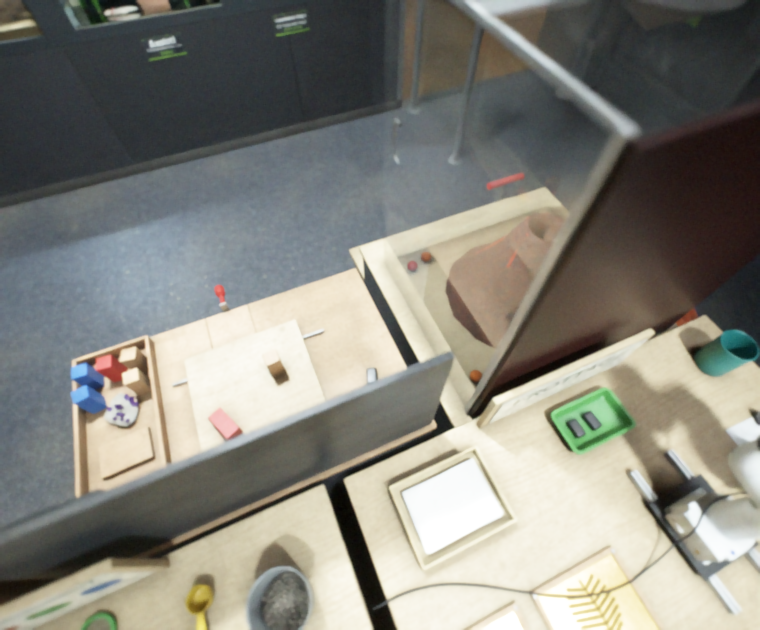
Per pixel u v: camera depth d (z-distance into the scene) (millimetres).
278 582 869
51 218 2489
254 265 2296
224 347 1192
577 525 989
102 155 2534
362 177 2700
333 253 2345
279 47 2457
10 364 1963
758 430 1114
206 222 2475
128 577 808
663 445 1093
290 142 2900
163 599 867
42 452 1741
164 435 1060
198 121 2606
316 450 854
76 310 2130
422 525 970
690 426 1120
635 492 1029
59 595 703
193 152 2747
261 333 1217
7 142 2278
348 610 857
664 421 1128
